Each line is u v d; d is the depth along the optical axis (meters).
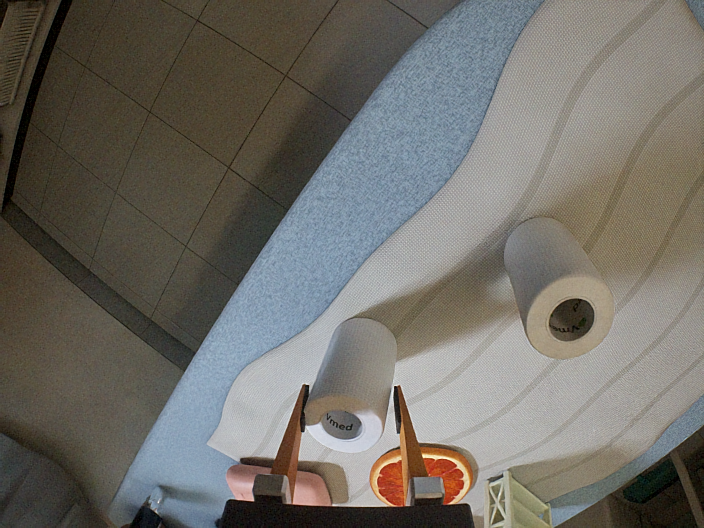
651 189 0.215
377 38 0.980
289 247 0.280
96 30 1.070
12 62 0.961
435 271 0.266
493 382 0.295
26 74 1.047
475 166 0.233
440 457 0.326
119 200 1.323
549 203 0.234
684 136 0.196
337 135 1.112
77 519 0.810
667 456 1.380
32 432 0.962
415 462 0.189
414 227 0.256
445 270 0.265
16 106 1.104
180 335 1.524
